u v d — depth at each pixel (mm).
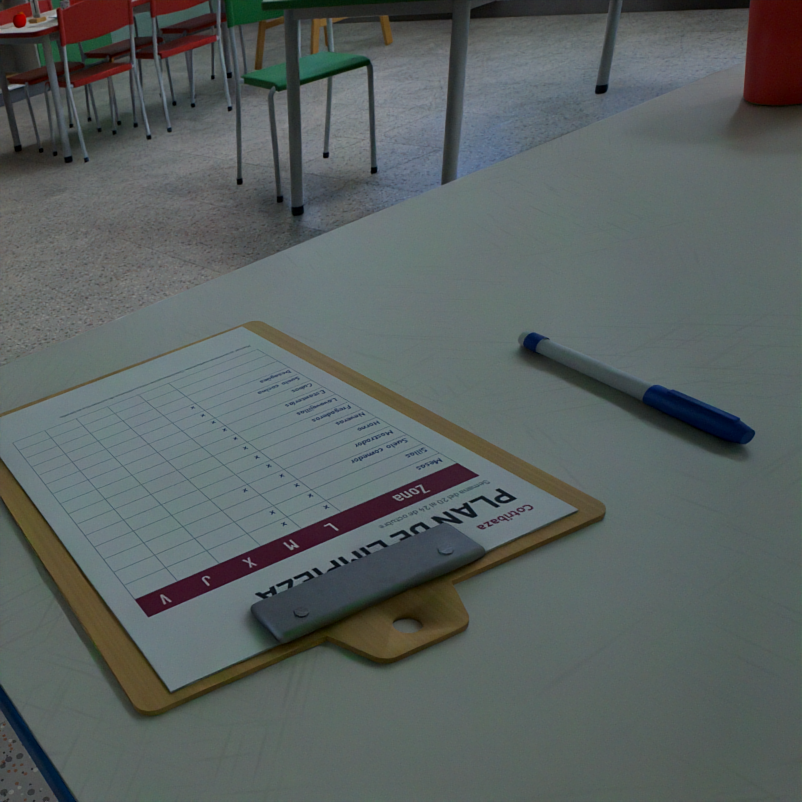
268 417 478
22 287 2908
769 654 290
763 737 267
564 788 268
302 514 401
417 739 294
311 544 383
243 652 339
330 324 563
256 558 383
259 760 302
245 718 318
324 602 342
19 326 2628
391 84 4035
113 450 487
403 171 2988
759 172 603
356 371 506
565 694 295
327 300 594
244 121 4100
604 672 299
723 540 336
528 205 649
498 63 3901
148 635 359
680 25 3721
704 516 348
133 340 613
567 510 363
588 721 285
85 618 379
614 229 582
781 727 268
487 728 291
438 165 2956
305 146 3517
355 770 290
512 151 2901
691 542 338
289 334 565
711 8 3821
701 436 389
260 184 3239
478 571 350
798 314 450
